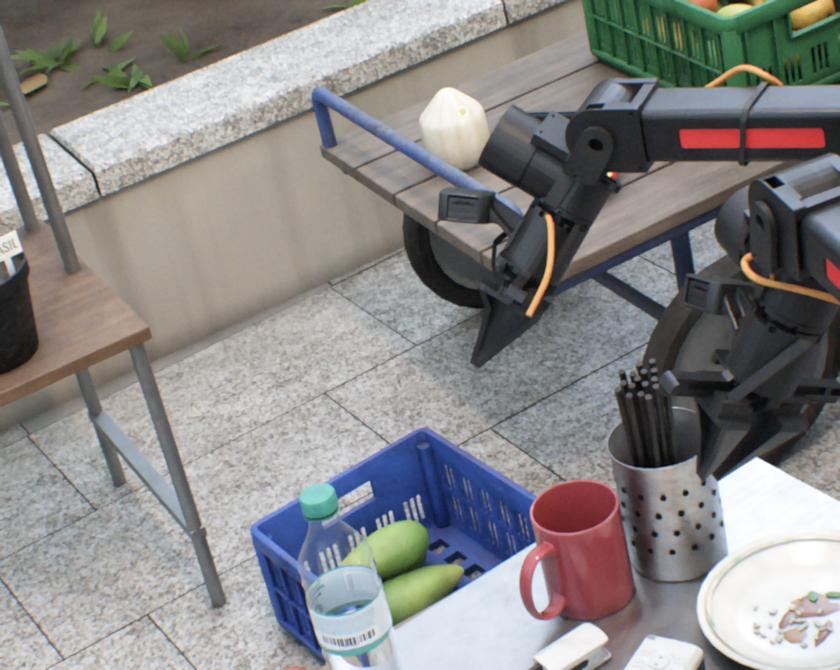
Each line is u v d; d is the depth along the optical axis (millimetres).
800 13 2797
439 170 2621
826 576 1738
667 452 1722
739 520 1845
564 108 2929
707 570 1787
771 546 1769
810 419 2773
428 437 2727
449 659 1763
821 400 1532
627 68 2957
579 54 3086
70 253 2704
